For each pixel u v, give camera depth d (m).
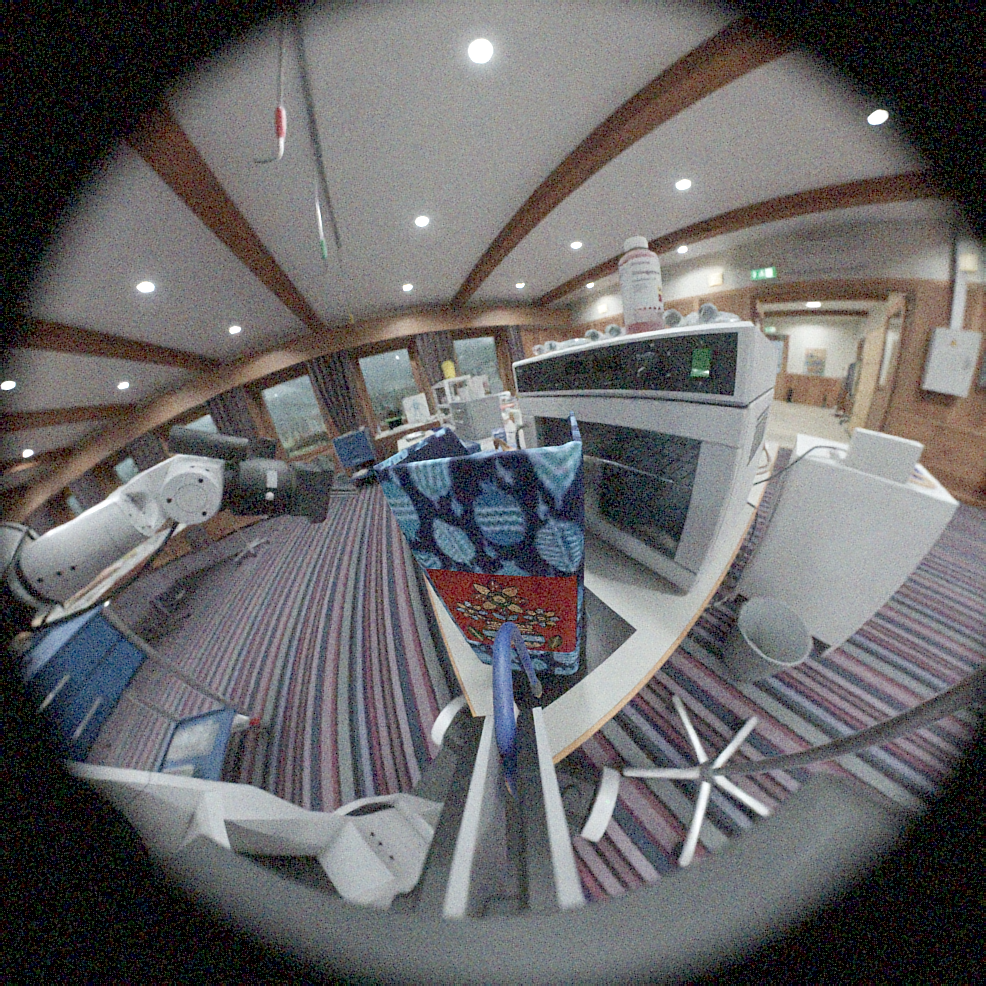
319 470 0.303
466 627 0.215
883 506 0.260
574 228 1.700
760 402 0.206
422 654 0.922
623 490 0.556
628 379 0.265
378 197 0.900
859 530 0.330
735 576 0.936
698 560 0.258
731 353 0.151
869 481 0.292
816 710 0.298
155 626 0.792
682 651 0.721
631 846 0.221
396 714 0.661
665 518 0.425
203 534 2.175
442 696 0.738
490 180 0.991
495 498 0.126
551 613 0.172
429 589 0.411
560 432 0.602
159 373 1.140
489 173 0.921
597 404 0.332
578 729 0.179
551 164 0.871
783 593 0.591
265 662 0.797
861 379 1.573
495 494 0.125
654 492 0.519
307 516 0.317
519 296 3.714
